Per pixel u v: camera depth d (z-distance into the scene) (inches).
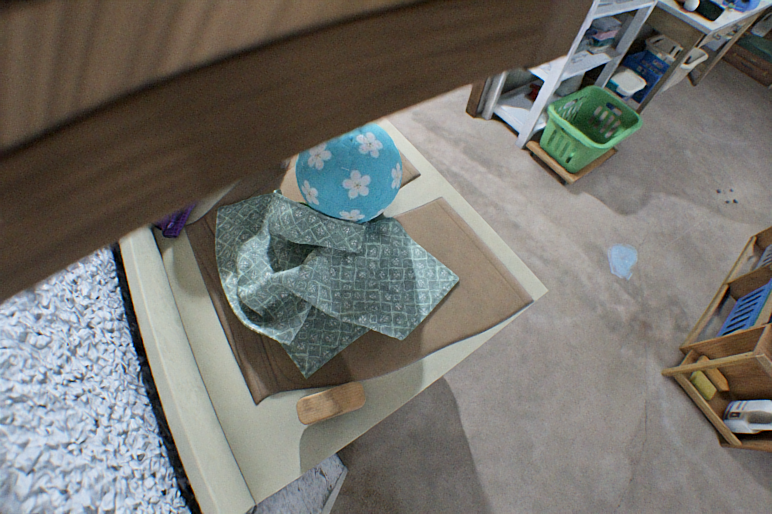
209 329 18.32
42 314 9.96
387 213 22.99
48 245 2.56
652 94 70.11
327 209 18.19
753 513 39.24
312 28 2.72
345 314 18.26
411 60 3.58
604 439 45.64
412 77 3.81
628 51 108.78
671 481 41.99
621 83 82.64
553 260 61.86
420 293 19.71
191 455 12.14
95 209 2.64
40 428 7.64
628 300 57.94
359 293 19.24
